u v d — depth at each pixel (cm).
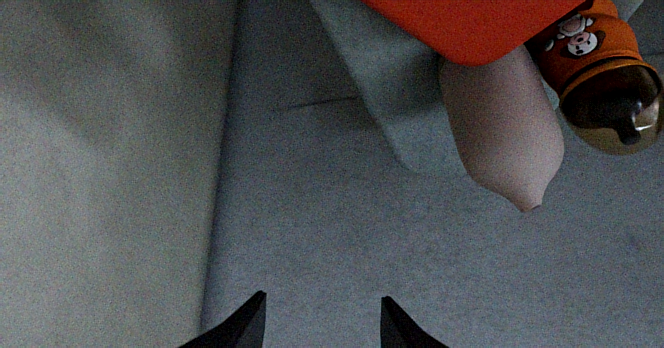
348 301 67.6
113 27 54.9
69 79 45.5
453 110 40.2
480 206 73.0
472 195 74.4
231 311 69.6
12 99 37.9
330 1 38.9
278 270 72.2
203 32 86.3
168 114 66.9
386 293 67.4
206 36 87.7
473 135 36.8
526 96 36.2
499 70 38.0
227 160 87.0
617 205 69.5
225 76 96.5
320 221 76.1
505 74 37.6
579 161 74.9
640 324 59.6
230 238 77.0
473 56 34.5
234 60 103.7
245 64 102.3
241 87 98.2
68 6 46.8
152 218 58.5
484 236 70.0
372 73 46.8
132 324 51.1
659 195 69.3
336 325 65.8
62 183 42.6
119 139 53.1
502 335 61.5
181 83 73.0
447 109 42.0
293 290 69.9
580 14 38.6
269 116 91.9
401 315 11.6
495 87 37.1
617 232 67.1
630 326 59.7
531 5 30.6
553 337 60.4
